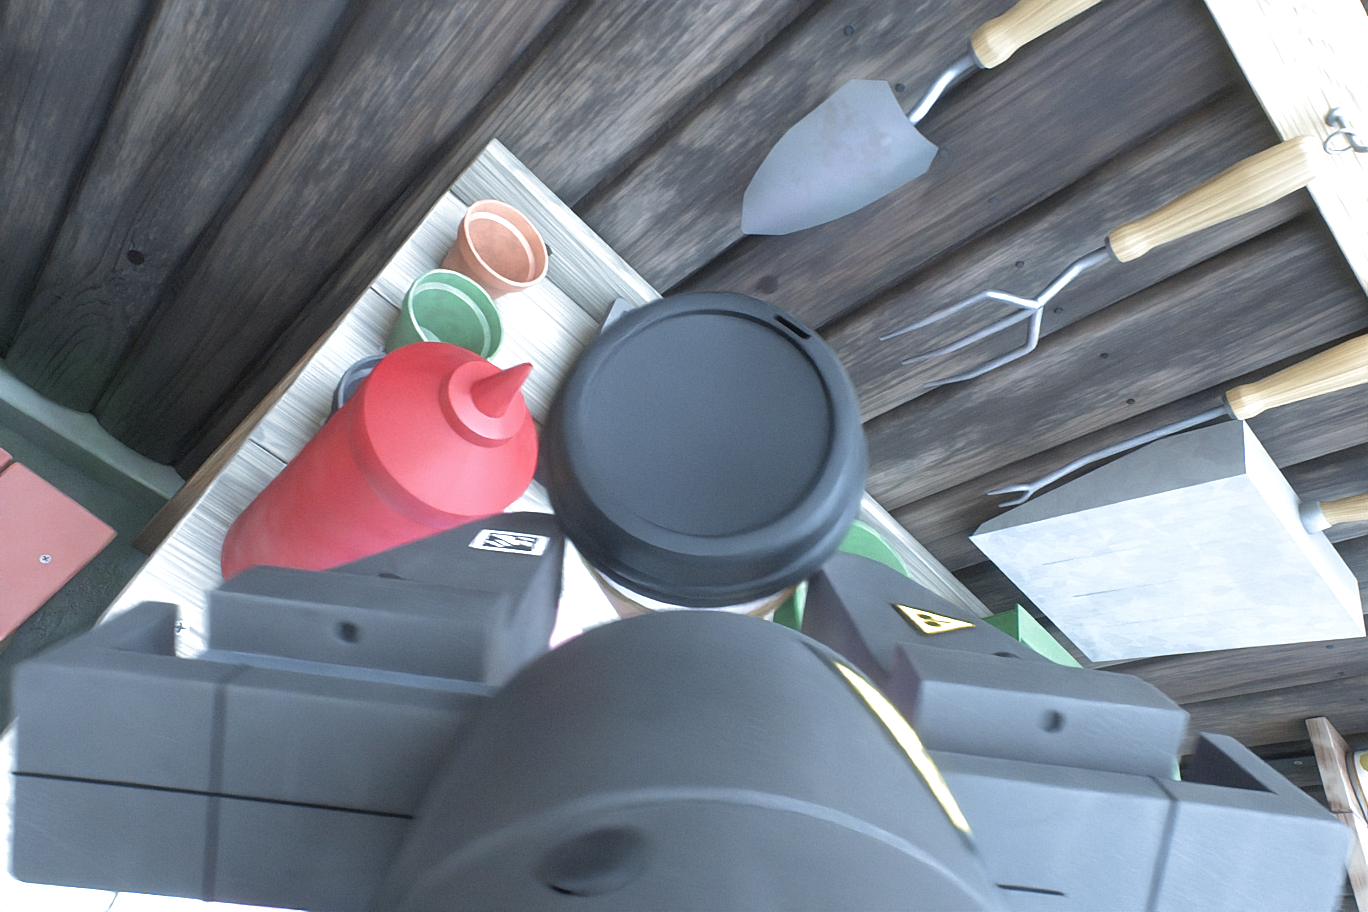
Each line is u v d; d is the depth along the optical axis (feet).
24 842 0.314
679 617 0.295
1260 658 2.875
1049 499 2.436
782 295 2.263
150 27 2.158
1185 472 2.165
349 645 0.342
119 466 3.605
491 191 2.154
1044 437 2.407
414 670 0.344
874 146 1.706
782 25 1.839
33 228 2.778
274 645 0.342
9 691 3.270
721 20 1.798
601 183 2.225
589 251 2.218
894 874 0.171
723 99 1.939
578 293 2.328
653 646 0.271
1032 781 0.317
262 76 2.162
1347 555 2.474
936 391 2.444
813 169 1.794
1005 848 0.319
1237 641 2.544
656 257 2.272
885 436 2.557
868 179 1.779
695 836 0.169
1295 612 2.363
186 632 1.398
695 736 0.212
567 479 0.525
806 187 1.829
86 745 0.309
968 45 1.611
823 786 0.199
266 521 1.323
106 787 0.311
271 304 2.758
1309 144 1.558
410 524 1.148
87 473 3.691
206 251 2.685
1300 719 3.057
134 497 3.749
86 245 2.763
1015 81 1.759
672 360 0.561
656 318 0.566
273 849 0.316
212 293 2.784
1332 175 1.674
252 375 3.154
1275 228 1.901
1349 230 1.742
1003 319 1.939
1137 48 1.654
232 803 0.313
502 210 2.029
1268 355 2.067
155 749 0.309
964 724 0.350
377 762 0.311
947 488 2.718
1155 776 0.354
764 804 0.188
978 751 0.352
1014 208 1.963
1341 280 1.884
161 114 2.315
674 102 1.965
